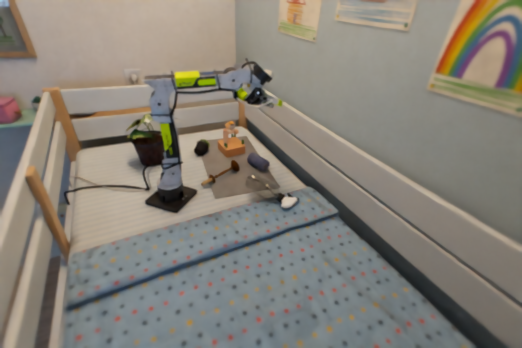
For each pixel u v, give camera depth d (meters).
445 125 0.745
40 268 0.756
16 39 1.393
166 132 0.969
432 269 0.814
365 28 0.905
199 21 1.669
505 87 0.626
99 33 1.509
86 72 1.566
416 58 0.779
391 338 0.714
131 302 0.765
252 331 0.710
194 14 1.642
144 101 1.513
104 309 0.750
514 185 0.649
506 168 0.654
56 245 1.985
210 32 1.721
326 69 1.095
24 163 0.835
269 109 1.478
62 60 1.503
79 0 1.422
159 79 0.882
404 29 0.792
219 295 0.784
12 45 1.398
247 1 1.561
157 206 1.099
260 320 0.732
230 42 1.798
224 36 1.766
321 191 1.285
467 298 0.747
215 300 0.772
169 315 0.738
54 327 0.815
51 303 1.739
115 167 1.330
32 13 1.381
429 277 0.828
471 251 0.710
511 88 0.618
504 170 0.658
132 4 1.508
